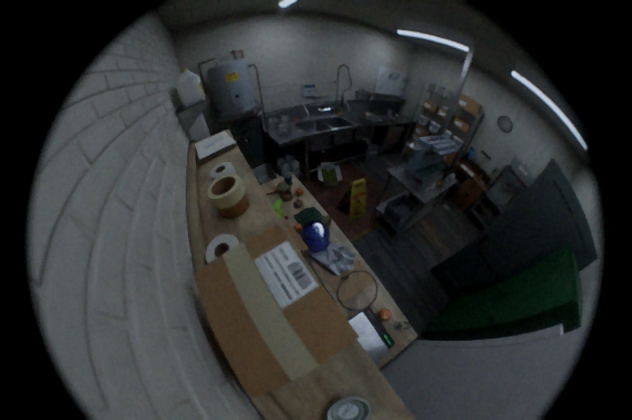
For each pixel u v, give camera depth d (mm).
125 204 165
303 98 1896
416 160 1402
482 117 1279
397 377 574
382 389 261
